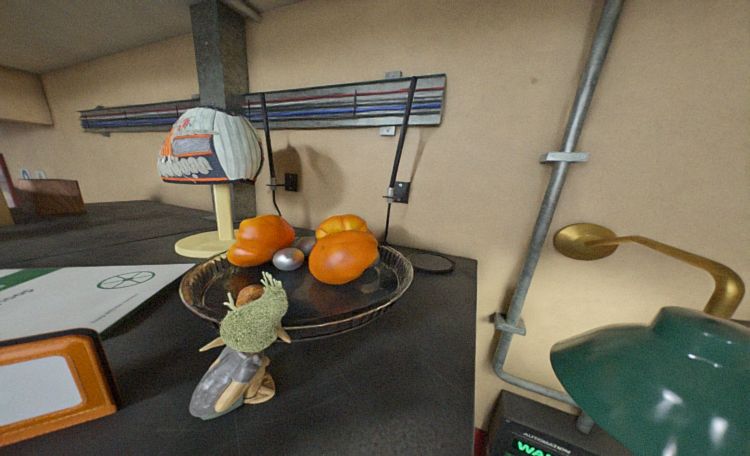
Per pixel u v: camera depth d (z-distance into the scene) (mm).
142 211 673
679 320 170
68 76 916
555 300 417
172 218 612
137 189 909
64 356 115
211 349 189
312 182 568
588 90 307
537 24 341
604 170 349
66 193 599
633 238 258
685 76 297
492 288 456
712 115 296
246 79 566
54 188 579
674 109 307
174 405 144
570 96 345
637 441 154
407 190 474
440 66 402
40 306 216
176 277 286
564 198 377
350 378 170
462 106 403
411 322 239
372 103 445
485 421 533
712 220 317
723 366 152
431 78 401
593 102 337
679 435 145
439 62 402
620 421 163
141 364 171
